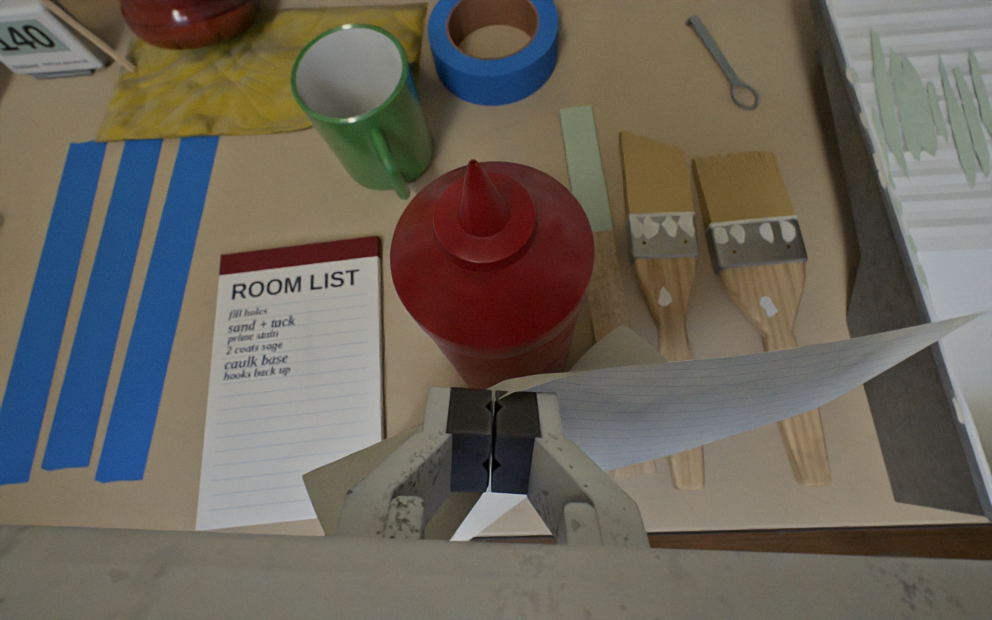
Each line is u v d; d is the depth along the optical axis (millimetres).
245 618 61
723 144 415
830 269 373
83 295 409
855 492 323
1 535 69
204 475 347
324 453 346
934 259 336
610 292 375
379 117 336
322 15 489
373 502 86
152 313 399
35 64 475
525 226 168
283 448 349
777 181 384
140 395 377
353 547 71
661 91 436
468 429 105
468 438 105
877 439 333
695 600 68
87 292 409
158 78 477
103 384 382
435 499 106
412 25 477
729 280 362
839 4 377
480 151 429
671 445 207
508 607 65
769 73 435
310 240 411
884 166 313
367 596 65
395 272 192
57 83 488
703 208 388
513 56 414
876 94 360
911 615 68
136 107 466
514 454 108
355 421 352
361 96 414
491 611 64
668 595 68
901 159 346
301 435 351
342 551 71
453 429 105
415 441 101
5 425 377
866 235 332
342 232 412
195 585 64
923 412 290
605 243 389
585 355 337
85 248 424
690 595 68
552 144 426
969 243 333
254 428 355
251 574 66
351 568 68
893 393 315
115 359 389
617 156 418
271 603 63
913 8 372
